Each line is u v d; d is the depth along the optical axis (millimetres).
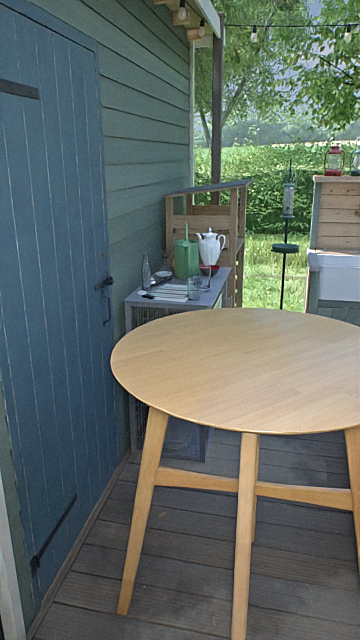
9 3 1323
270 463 2559
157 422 1417
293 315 1588
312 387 1095
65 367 1826
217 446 2712
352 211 3490
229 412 991
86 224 1930
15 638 1550
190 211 3653
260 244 10434
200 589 1819
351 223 3518
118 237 2311
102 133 2030
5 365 1421
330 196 3491
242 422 954
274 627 1669
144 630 1662
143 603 1763
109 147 2131
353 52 13351
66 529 1933
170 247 3124
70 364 1868
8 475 1482
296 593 1799
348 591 1805
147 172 2722
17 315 1468
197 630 1663
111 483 2412
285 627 1669
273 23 15379
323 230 3578
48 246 1632
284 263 3596
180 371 1182
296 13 13072
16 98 1387
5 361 1419
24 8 1396
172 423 2585
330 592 1802
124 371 1184
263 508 2233
